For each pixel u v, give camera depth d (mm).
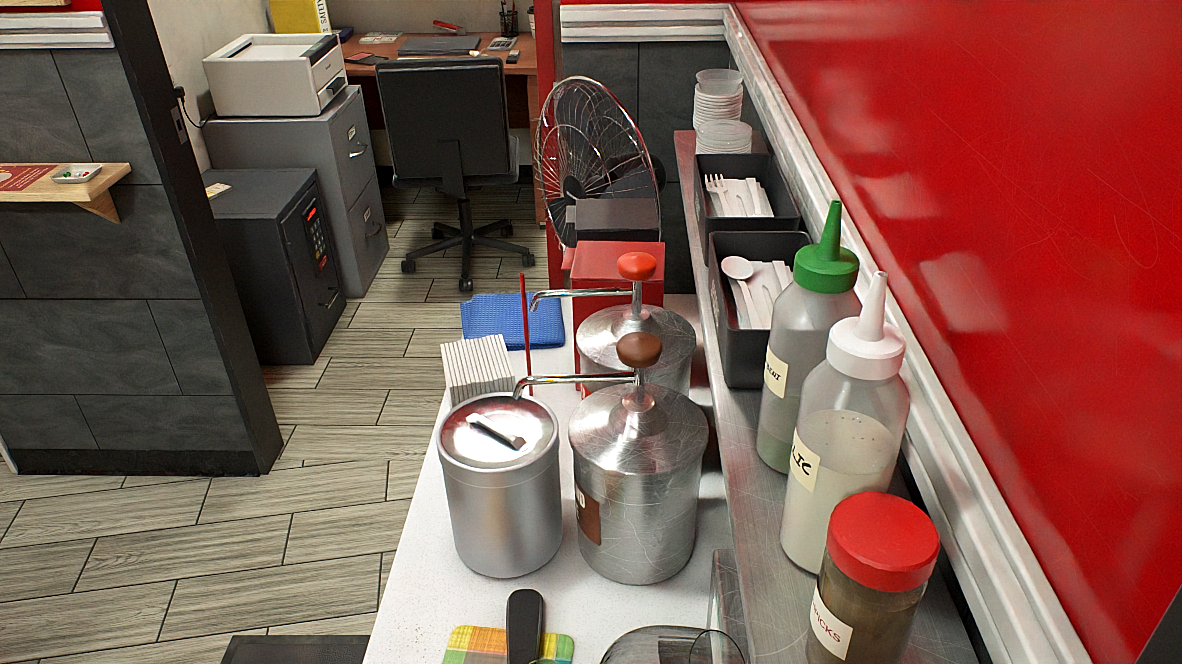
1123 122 345
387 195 3946
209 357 2084
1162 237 320
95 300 1997
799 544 501
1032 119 421
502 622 821
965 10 504
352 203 2988
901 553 384
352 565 2025
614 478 765
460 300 3097
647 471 757
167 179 1800
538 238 3524
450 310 3037
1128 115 341
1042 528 410
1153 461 325
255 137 2772
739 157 944
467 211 3230
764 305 714
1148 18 329
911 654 459
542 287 3167
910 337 583
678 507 804
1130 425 339
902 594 405
